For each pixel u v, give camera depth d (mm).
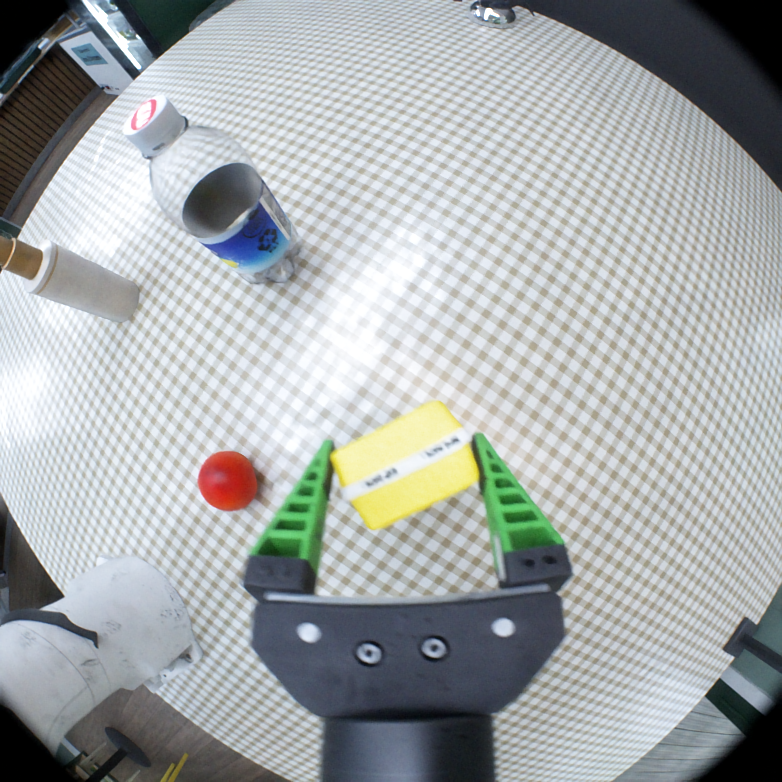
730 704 377
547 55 341
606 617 286
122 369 349
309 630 86
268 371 333
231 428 332
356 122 349
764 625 465
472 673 74
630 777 894
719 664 252
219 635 317
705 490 286
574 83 334
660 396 300
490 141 334
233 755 1128
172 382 341
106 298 302
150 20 668
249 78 374
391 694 71
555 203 323
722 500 281
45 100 1166
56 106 1309
